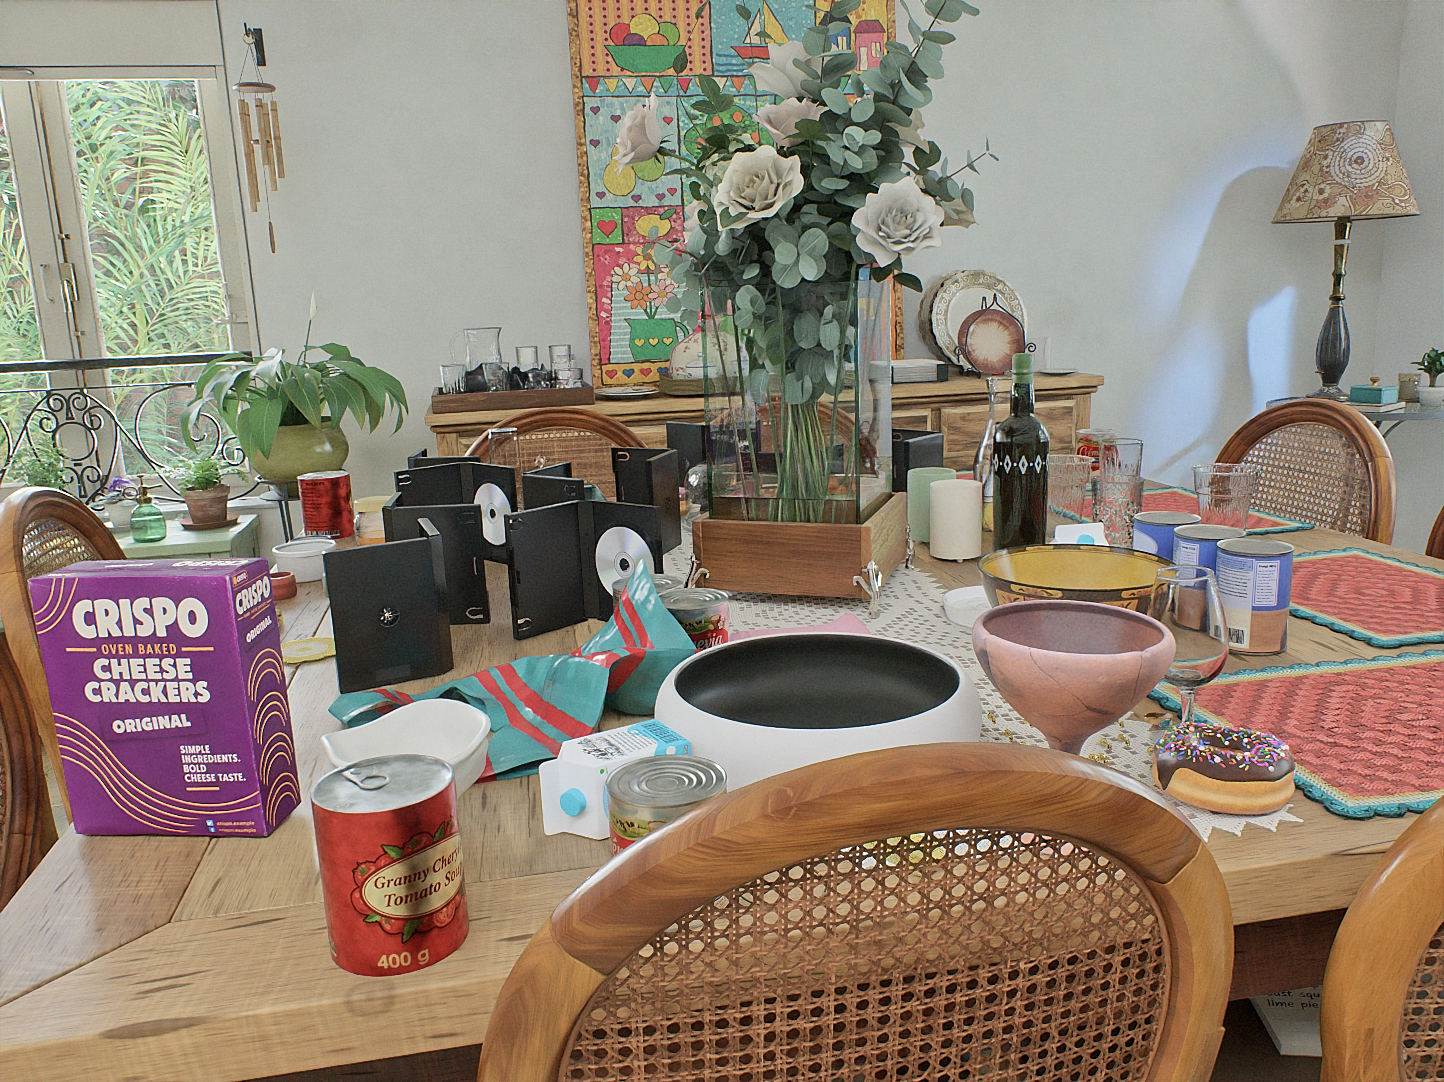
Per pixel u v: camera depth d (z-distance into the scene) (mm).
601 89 3344
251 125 3239
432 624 1237
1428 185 3804
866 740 850
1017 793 557
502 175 3398
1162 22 3689
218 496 3241
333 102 3268
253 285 3333
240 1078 676
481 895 789
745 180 1274
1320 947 891
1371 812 846
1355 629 1276
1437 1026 1088
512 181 3407
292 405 2946
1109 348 3893
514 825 893
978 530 1660
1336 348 3726
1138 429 3979
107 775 880
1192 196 3835
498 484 1748
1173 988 670
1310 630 1291
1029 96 3656
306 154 3283
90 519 1672
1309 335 4031
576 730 1028
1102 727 795
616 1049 588
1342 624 1296
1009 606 863
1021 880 780
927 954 751
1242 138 3826
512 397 3102
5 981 709
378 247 3373
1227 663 1193
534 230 3449
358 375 2875
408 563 1213
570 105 3393
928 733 869
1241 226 3893
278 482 2906
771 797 538
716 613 1159
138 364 3331
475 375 3163
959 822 554
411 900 693
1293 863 794
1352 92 3868
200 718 860
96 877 836
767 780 552
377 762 755
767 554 1433
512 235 3439
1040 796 562
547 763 859
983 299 3569
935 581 1565
